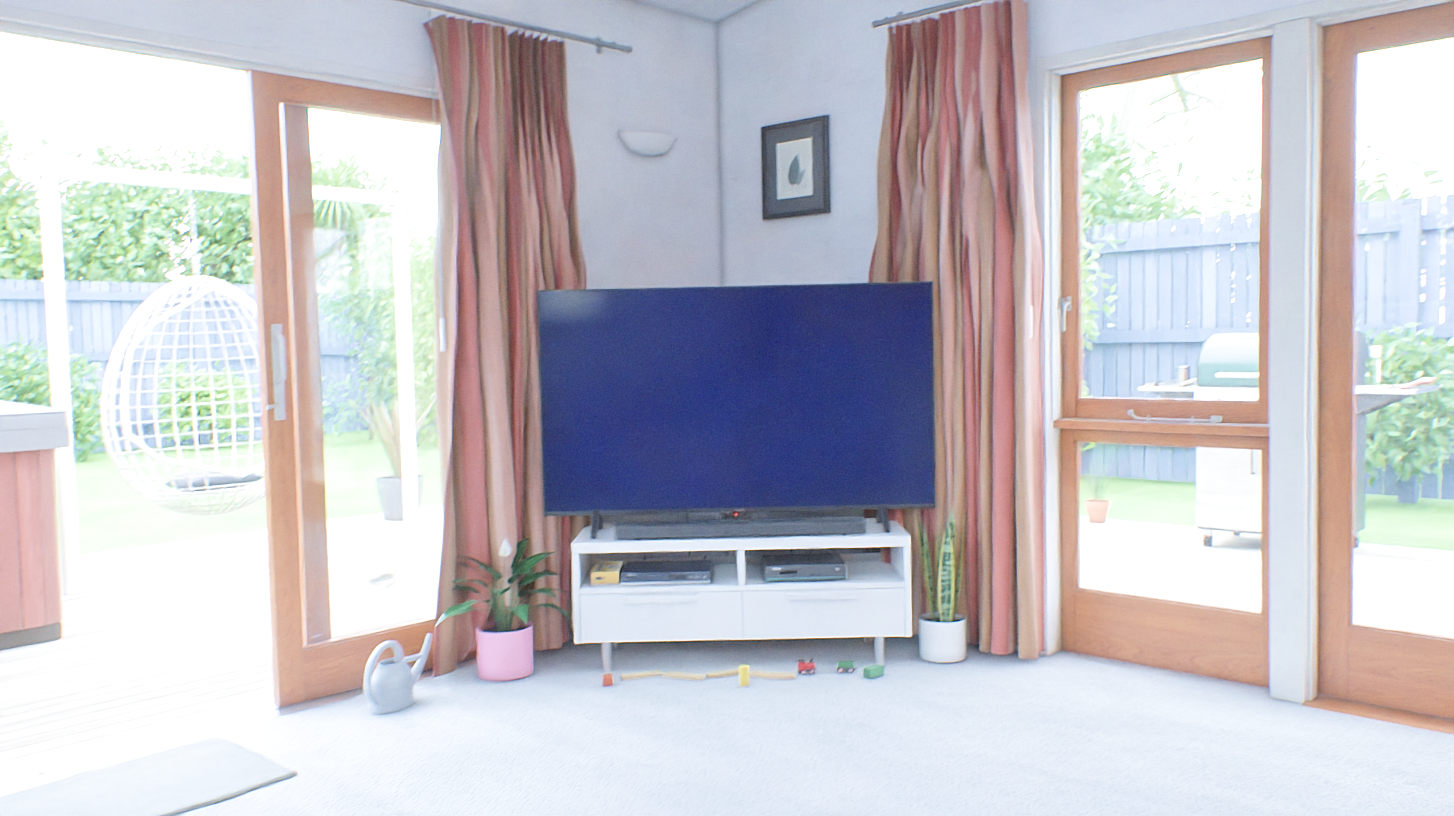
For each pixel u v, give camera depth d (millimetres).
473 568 4192
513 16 4412
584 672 4198
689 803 2996
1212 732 3446
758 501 4325
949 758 3273
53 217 5633
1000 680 3993
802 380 4298
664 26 4982
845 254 4803
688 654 4404
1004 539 4157
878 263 4498
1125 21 3954
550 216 4401
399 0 3959
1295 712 3613
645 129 4915
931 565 4382
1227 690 3840
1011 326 4149
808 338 4289
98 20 3368
